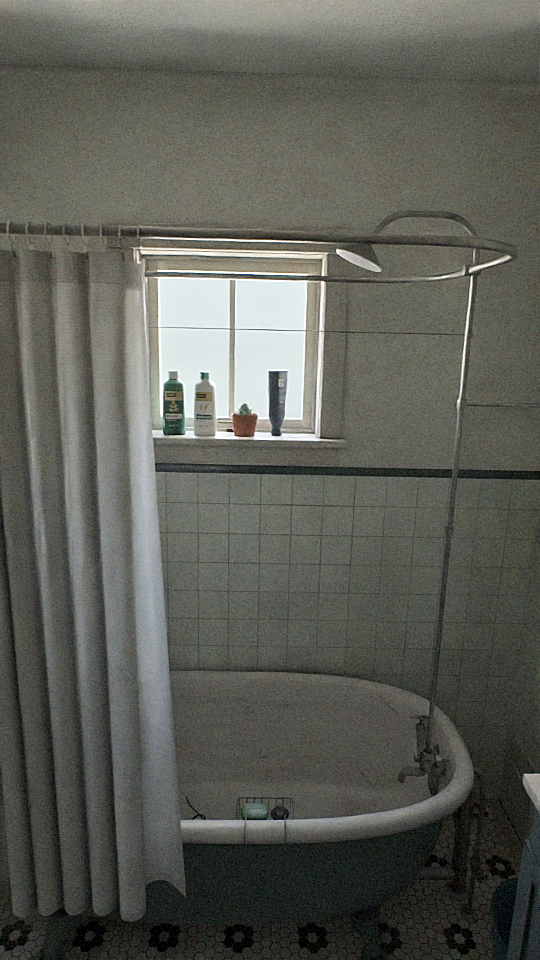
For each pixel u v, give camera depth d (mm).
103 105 1827
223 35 1573
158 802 1427
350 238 1088
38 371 1080
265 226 1894
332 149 1863
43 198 1887
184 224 1889
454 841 2073
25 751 1274
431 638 2260
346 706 2178
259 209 1902
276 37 1577
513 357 2021
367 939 1739
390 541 2166
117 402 1106
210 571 2185
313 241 1093
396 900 1983
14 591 1180
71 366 1078
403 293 1967
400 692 2115
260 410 2175
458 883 1989
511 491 2127
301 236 1086
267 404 2170
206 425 2045
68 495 1254
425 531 2158
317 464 2101
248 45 1624
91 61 1743
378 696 2138
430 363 2022
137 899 1354
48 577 1173
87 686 1232
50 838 1335
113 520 1146
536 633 2137
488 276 1958
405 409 2058
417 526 2153
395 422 2069
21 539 1161
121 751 1260
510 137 1861
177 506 2125
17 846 1319
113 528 1149
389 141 1859
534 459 2106
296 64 1730
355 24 1502
